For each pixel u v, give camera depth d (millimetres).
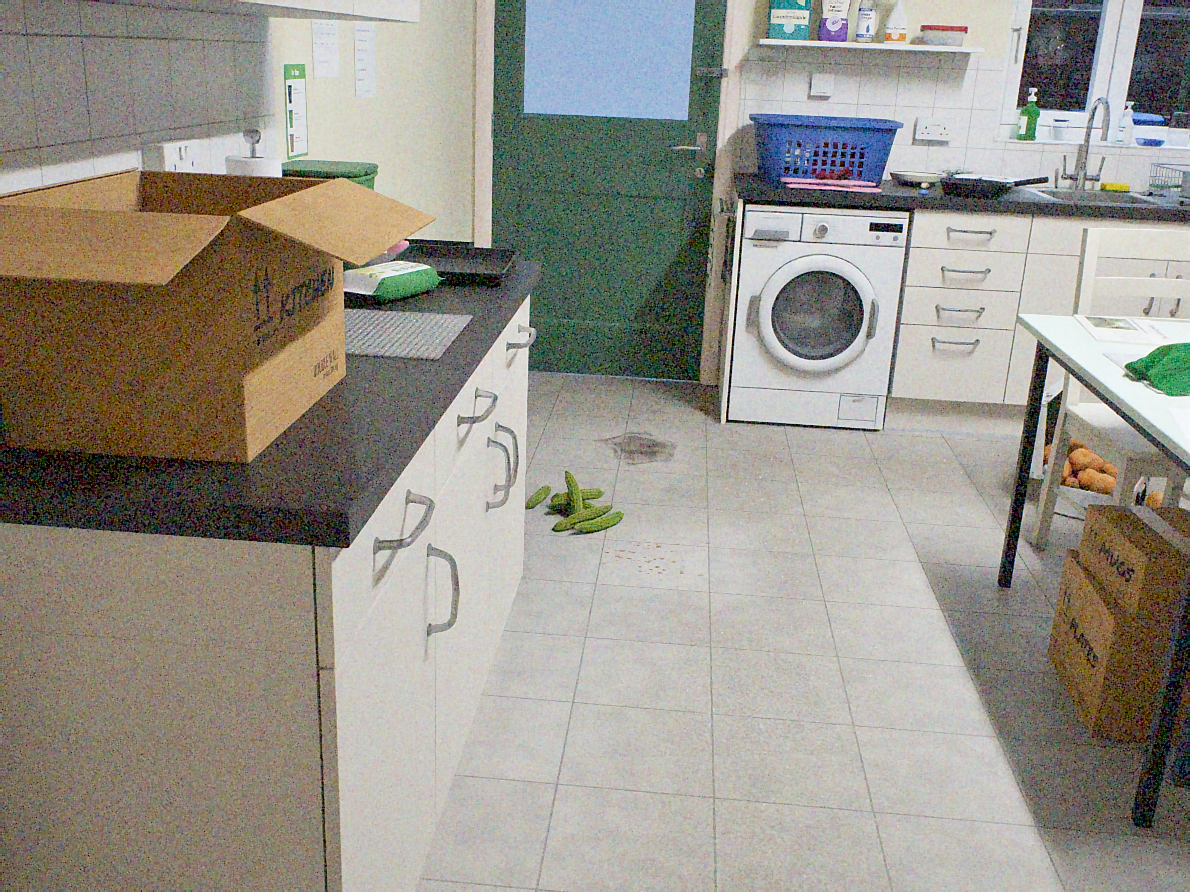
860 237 4288
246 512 1179
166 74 2019
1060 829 2203
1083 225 4201
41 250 1148
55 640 1258
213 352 1254
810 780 2322
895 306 4361
